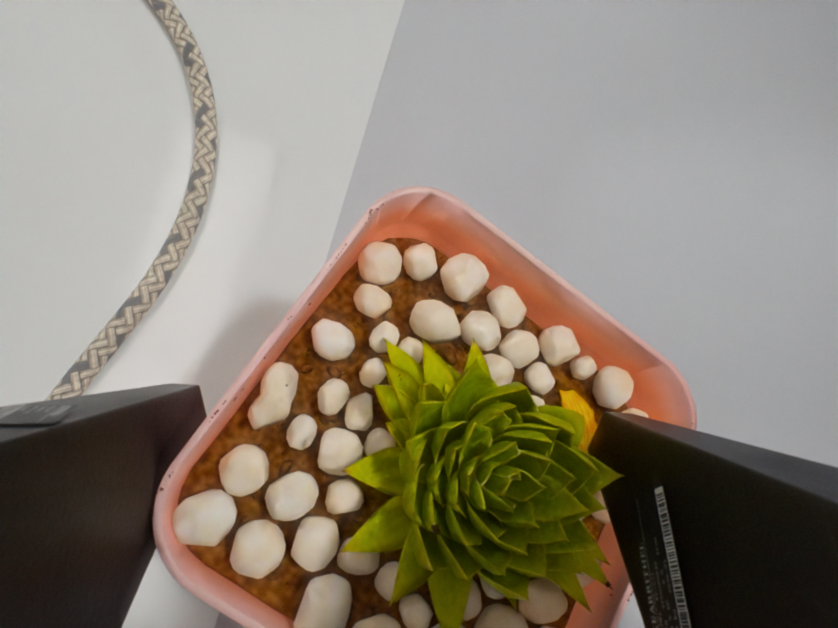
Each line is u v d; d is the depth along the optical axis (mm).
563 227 205
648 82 230
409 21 206
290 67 189
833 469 59
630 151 220
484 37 213
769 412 212
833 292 233
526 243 200
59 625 57
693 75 237
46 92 167
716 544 61
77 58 171
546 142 211
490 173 202
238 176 176
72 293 157
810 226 237
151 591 148
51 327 154
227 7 187
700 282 216
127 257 163
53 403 66
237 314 168
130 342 159
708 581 62
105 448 64
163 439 80
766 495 54
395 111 197
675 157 226
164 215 168
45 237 158
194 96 172
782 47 255
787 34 258
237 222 173
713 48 244
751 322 219
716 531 62
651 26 237
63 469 56
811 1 267
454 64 207
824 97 256
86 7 175
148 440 75
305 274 176
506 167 204
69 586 58
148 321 161
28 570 51
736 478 59
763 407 212
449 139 200
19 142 162
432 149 198
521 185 204
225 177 175
